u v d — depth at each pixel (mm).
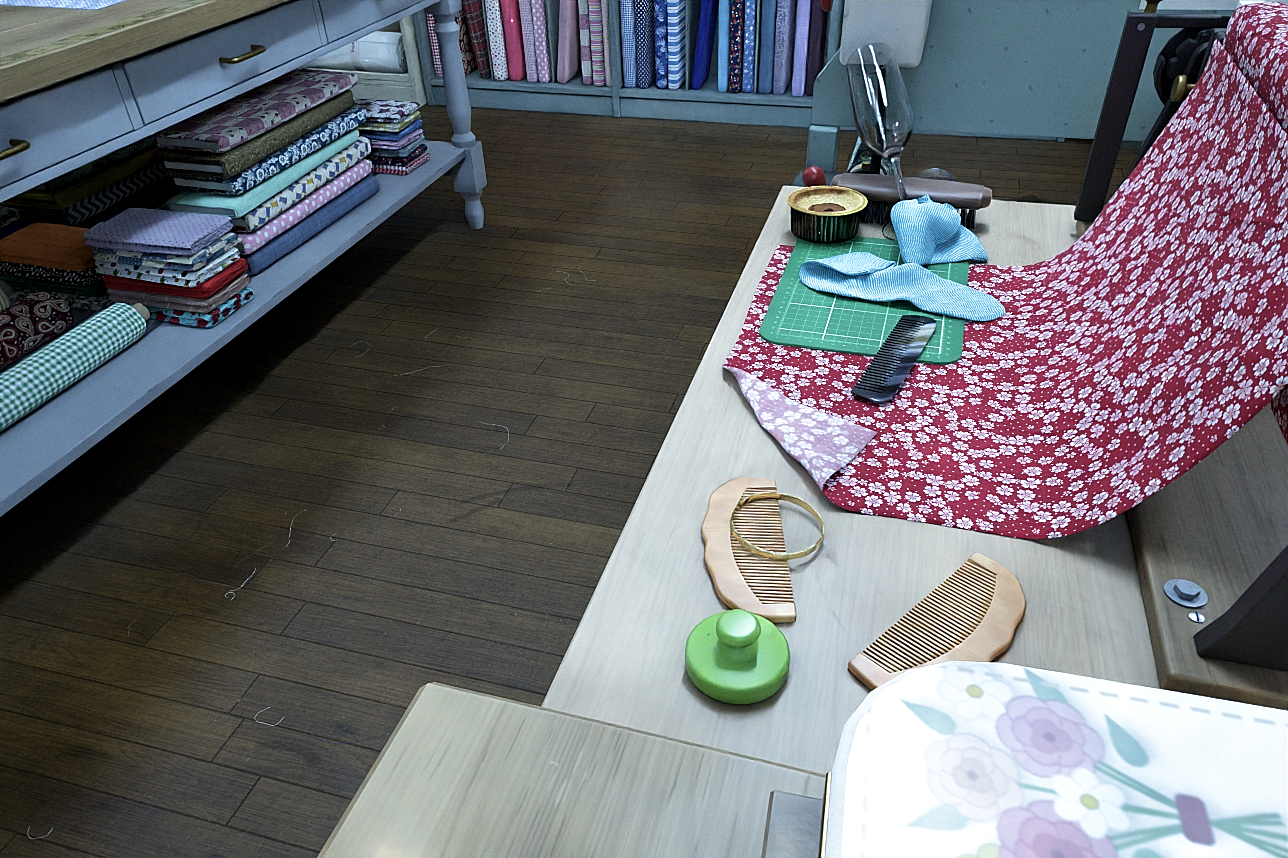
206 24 1713
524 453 2037
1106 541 611
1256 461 645
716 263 2771
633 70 3836
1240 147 674
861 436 710
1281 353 516
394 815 381
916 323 836
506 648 1589
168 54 1720
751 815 375
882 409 740
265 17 1947
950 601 566
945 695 283
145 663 1593
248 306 2060
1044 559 599
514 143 3704
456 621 1643
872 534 623
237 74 1891
